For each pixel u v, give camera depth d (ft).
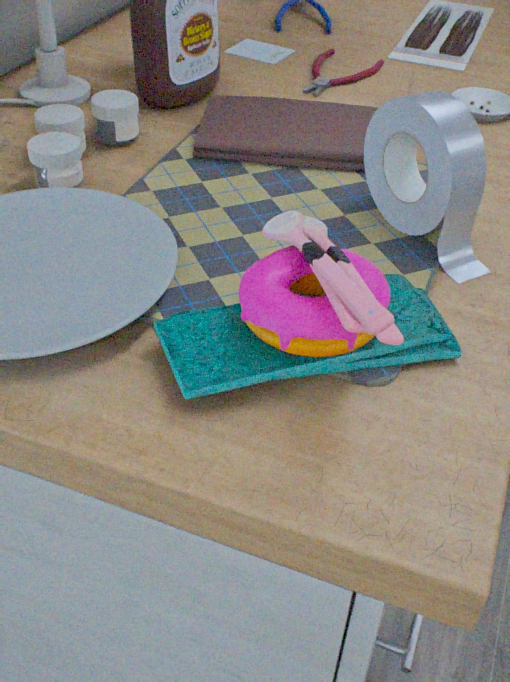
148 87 2.706
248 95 2.919
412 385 1.712
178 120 2.722
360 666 1.620
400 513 1.440
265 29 3.507
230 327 1.725
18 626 2.169
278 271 1.678
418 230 2.103
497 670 4.277
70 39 3.303
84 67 3.066
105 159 2.474
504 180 2.476
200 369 1.613
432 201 2.015
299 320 1.577
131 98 2.505
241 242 2.107
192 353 1.650
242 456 1.532
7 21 2.935
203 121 2.557
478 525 1.426
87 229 2.071
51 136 2.269
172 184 2.340
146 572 1.704
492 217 2.293
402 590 1.392
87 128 2.643
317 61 3.146
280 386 1.692
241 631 1.707
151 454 1.526
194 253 2.056
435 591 1.357
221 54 3.240
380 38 3.477
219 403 1.643
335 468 1.518
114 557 1.716
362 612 1.493
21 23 3.015
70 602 1.945
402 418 1.632
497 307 1.948
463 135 1.928
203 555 1.572
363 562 1.384
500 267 2.089
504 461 1.550
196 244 2.090
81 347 1.764
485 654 4.347
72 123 2.361
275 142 2.440
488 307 1.947
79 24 3.387
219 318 1.748
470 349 1.816
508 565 4.806
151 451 1.532
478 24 3.664
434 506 1.456
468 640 4.408
